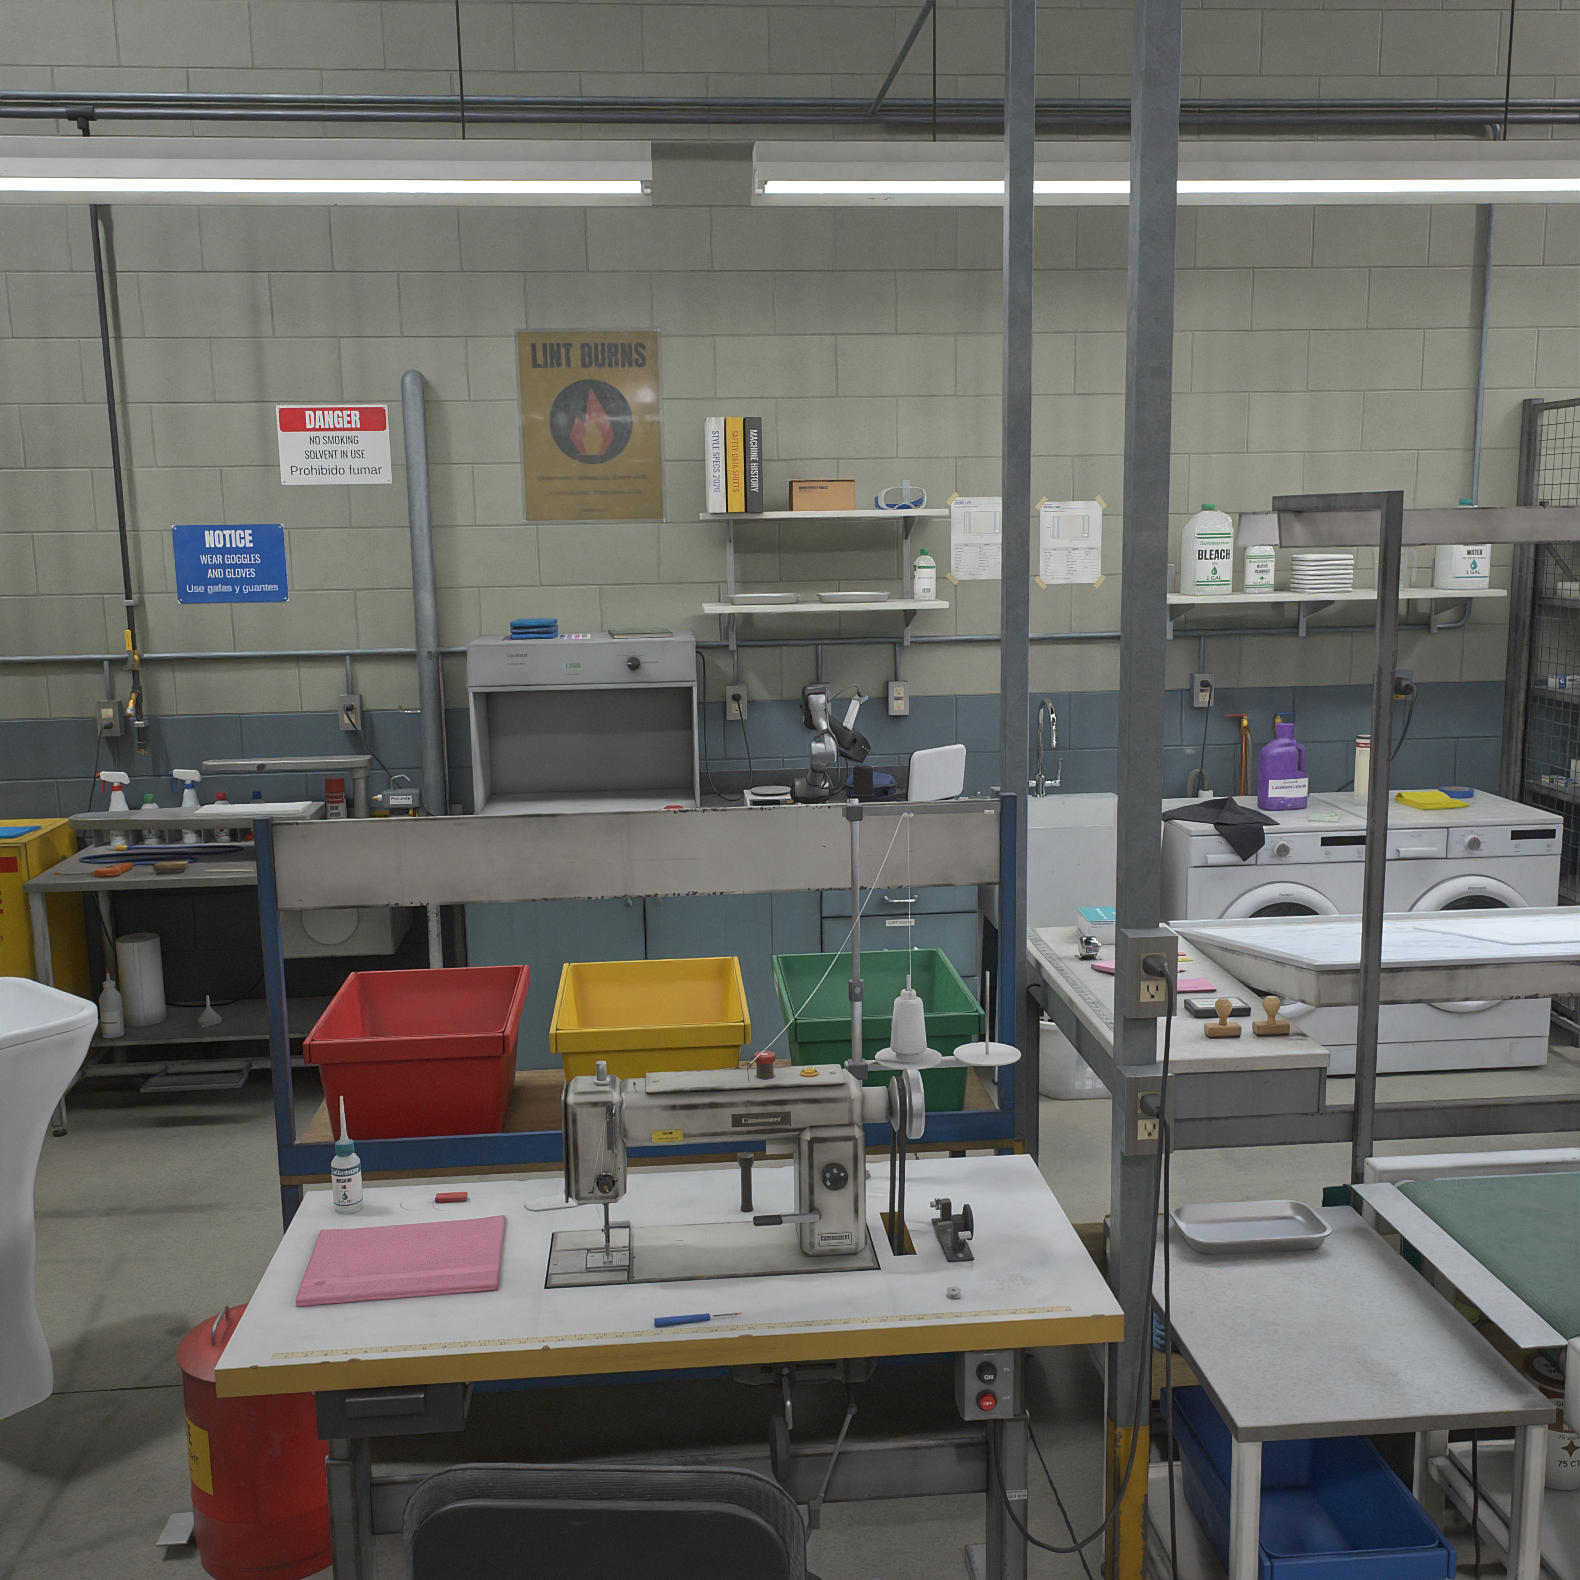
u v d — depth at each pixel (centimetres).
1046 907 505.7
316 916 493.2
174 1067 506.6
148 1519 297.9
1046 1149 463.2
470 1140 306.7
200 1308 377.7
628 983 356.4
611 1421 326.9
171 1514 294.1
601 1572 158.4
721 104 508.6
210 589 523.6
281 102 497.9
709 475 500.4
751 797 507.3
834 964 360.1
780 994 333.9
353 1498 236.5
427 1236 239.1
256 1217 426.9
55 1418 332.4
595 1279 225.9
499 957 487.6
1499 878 509.7
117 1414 333.3
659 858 301.9
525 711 535.3
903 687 544.3
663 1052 312.5
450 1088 310.5
